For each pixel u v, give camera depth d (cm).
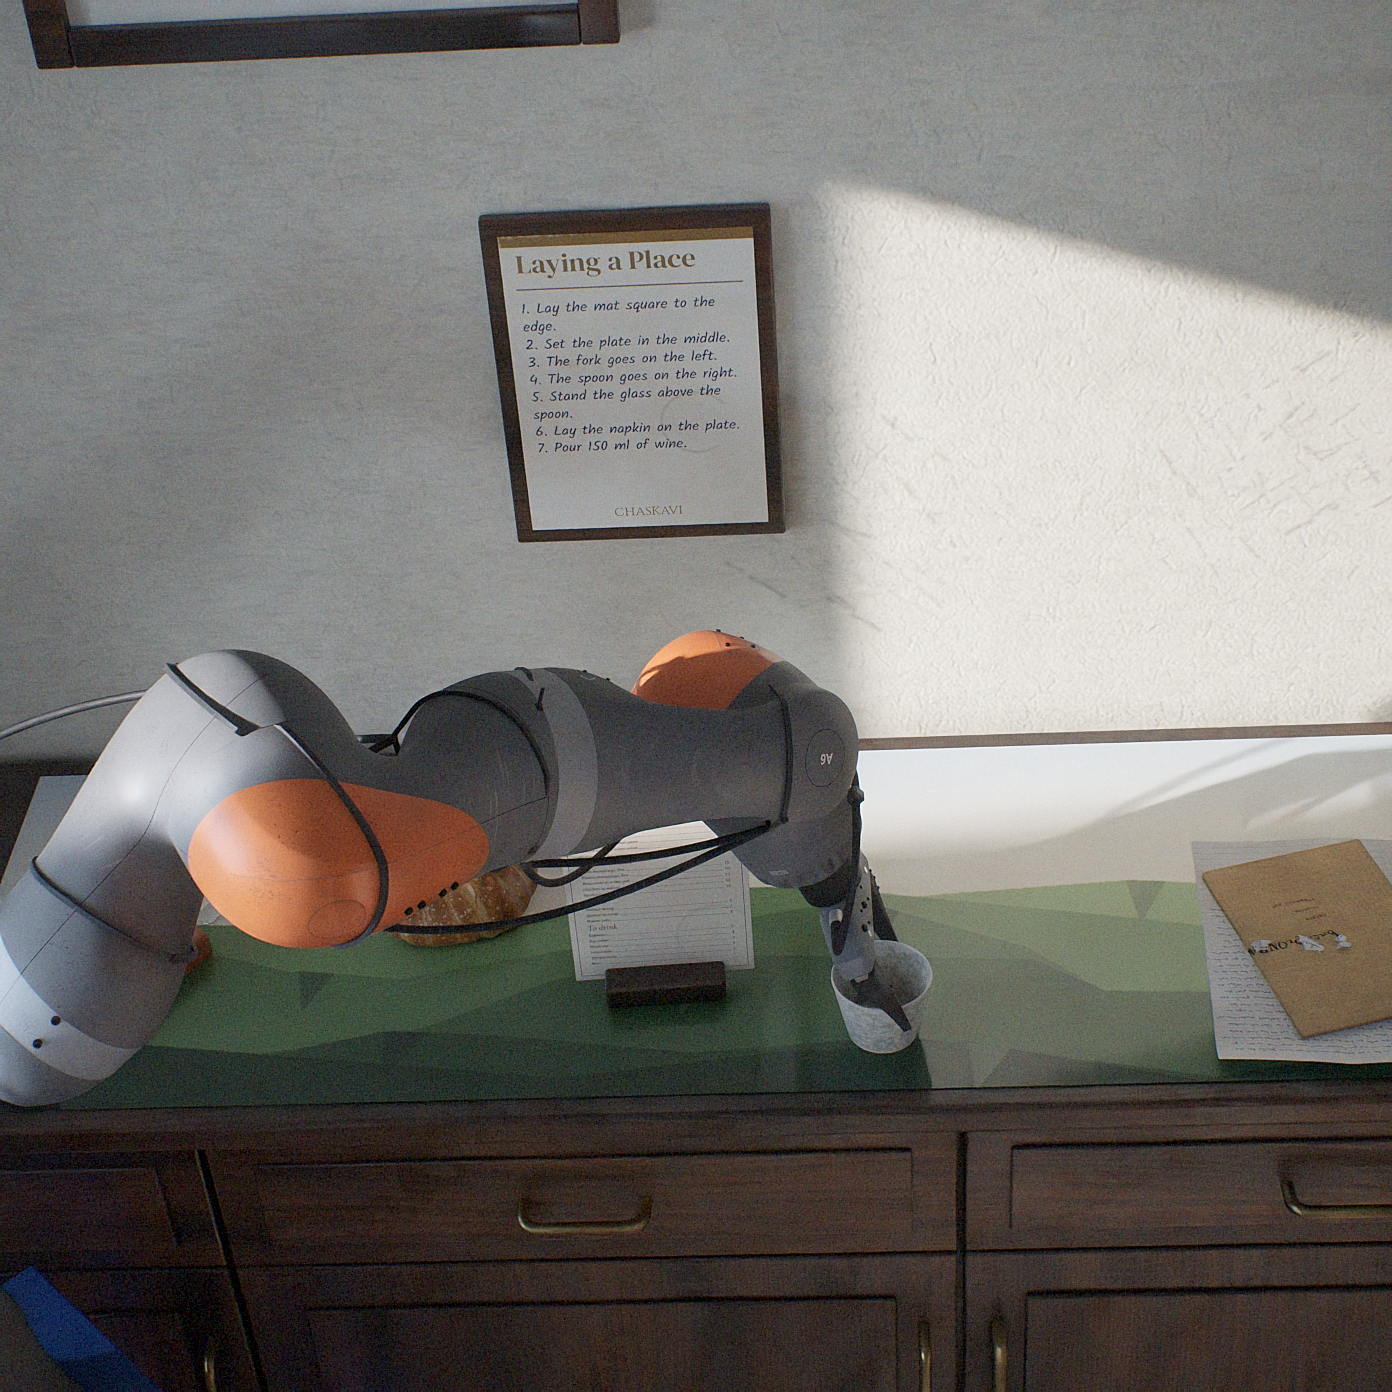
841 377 216.3
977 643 233.2
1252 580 228.3
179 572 230.0
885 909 205.8
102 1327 219.5
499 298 210.7
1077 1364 220.0
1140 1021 205.7
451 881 166.1
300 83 200.9
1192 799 227.7
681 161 204.3
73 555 229.1
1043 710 237.8
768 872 191.5
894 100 200.8
